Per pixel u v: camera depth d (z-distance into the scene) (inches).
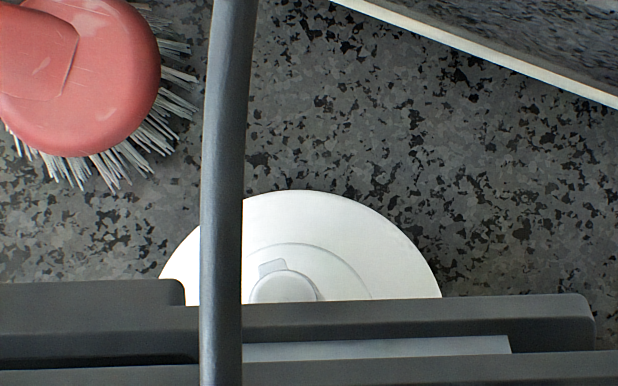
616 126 17.13
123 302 8.87
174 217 16.83
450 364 8.20
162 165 16.90
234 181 7.67
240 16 7.35
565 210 16.99
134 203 16.83
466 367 8.17
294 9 17.18
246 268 11.00
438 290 12.50
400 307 8.79
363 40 17.16
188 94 17.01
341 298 10.95
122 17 15.64
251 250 12.28
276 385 8.01
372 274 12.29
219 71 7.49
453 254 16.88
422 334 8.67
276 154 16.96
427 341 8.64
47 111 15.56
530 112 17.12
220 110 7.56
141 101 15.59
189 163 16.91
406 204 16.93
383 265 12.38
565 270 16.90
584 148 17.09
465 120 17.08
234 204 7.69
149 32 15.77
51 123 15.54
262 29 17.14
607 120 17.14
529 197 16.99
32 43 15.54
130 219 16.81
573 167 17.05
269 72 17.08
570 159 17.06
